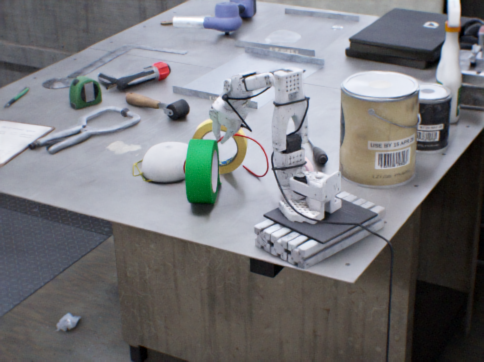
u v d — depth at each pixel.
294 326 2.694
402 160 1.915
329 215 1.732
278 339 2.743
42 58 4.162
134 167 2.047
